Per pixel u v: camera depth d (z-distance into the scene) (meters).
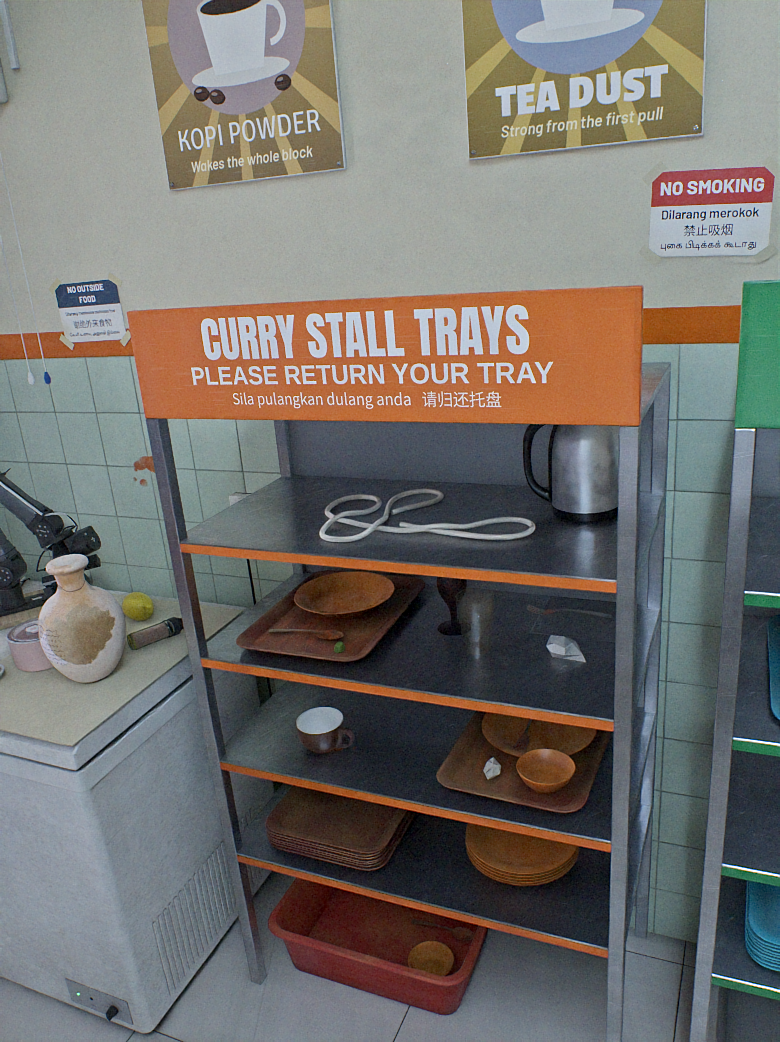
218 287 1.948
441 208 1.679
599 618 1.744
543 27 1.480
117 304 2.077
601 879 1.738
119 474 2.269
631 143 1.501
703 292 1.541
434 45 1.574
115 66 1.853
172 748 1.906
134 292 2.047
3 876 1.892
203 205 1.888
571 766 1.625
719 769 1.343
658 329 1.595
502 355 1.246
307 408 1.412
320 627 1.794
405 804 1.641
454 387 1.294
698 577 1.730
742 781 1.605
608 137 1.502
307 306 1.345
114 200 1.977
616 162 1.522
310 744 1.774
